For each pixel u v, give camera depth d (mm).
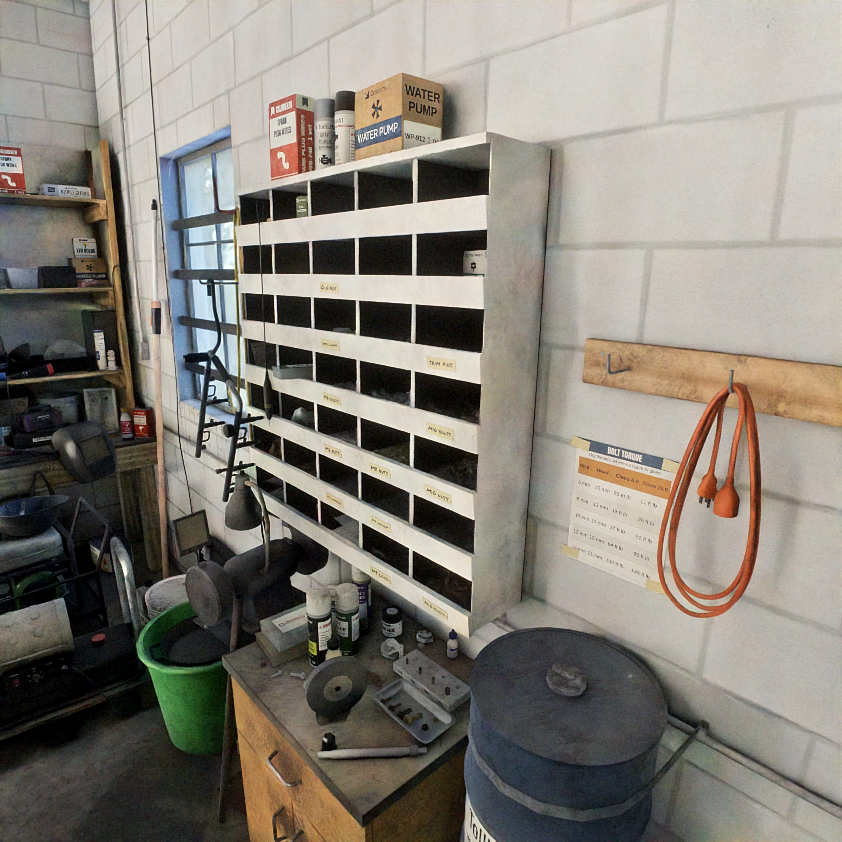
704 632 1031
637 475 1080
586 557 1199
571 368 1153
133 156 2881
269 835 1535
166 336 2921
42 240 3177
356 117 1295
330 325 1541
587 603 1219
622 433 1091
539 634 1184
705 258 924
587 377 1106
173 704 2014
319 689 1272
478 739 994
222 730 2086
